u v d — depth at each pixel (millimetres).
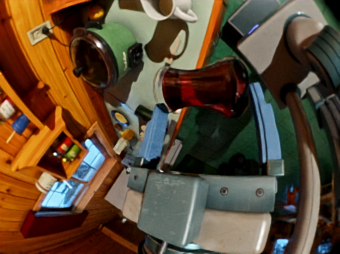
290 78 225
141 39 402
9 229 313
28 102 344
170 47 382
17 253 306
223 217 53
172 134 821
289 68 208
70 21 359
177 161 3485
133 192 98
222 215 54
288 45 160
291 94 233
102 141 1220
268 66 256
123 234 3049
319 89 143
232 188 58
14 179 405
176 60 414
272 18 142
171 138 867
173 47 372
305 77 179
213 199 61
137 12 312
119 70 387
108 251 1678
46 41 334
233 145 1828
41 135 476
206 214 59
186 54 376
